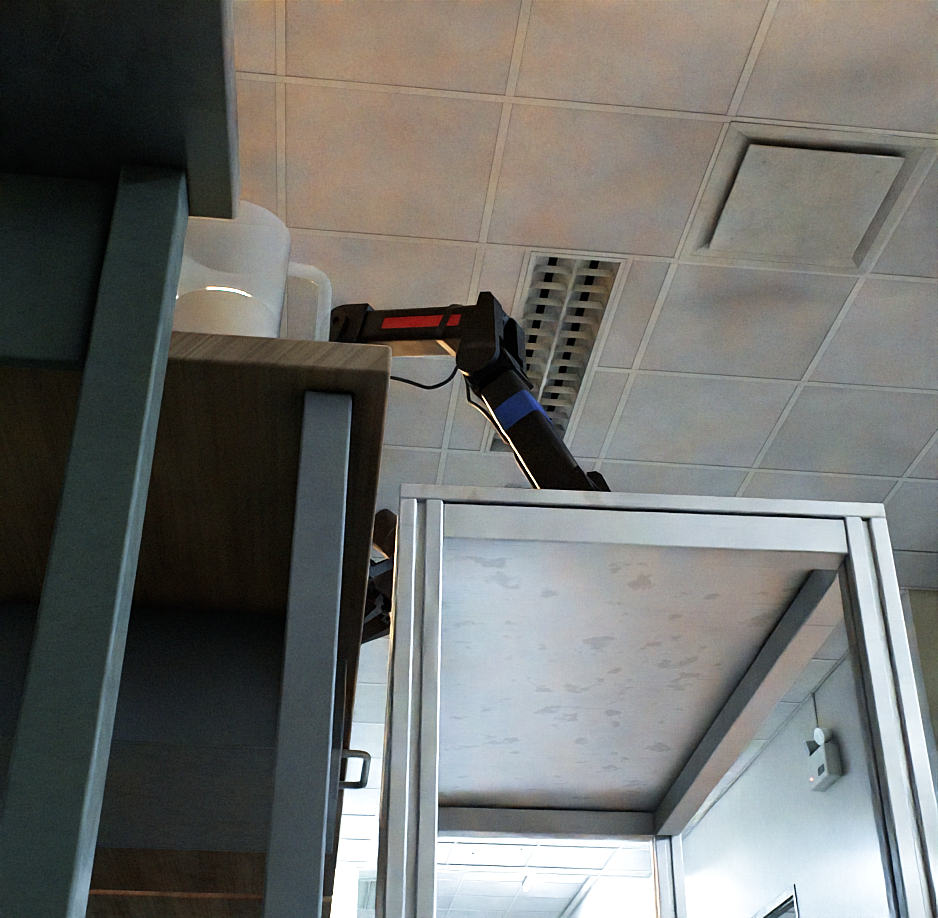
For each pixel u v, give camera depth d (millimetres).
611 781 1934
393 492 5451
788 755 7663
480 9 3375
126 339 775
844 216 4009
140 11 743
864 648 1193
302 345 1115
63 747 650
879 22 3409
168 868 2455
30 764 644
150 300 791
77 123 815
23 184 847
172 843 1757
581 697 1654
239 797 1589
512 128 3724
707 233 4107
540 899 13617
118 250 807
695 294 4352
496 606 1430
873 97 3626
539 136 3750
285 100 3637
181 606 1496
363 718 7654
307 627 1019
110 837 1734
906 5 3364
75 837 629
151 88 791
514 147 3787
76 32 756
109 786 1554
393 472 5316
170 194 834
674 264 4219
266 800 1599
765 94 3617
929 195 3953
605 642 1511
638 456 5211
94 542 707
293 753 968
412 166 3852
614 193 3947
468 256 4191
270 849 932
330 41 3463
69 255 823
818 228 4055
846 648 6797
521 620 1461
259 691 1467
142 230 817
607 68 3539
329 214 4026
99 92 794
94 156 839
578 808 2045
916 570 6048
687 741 1790
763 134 3742
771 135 3746
